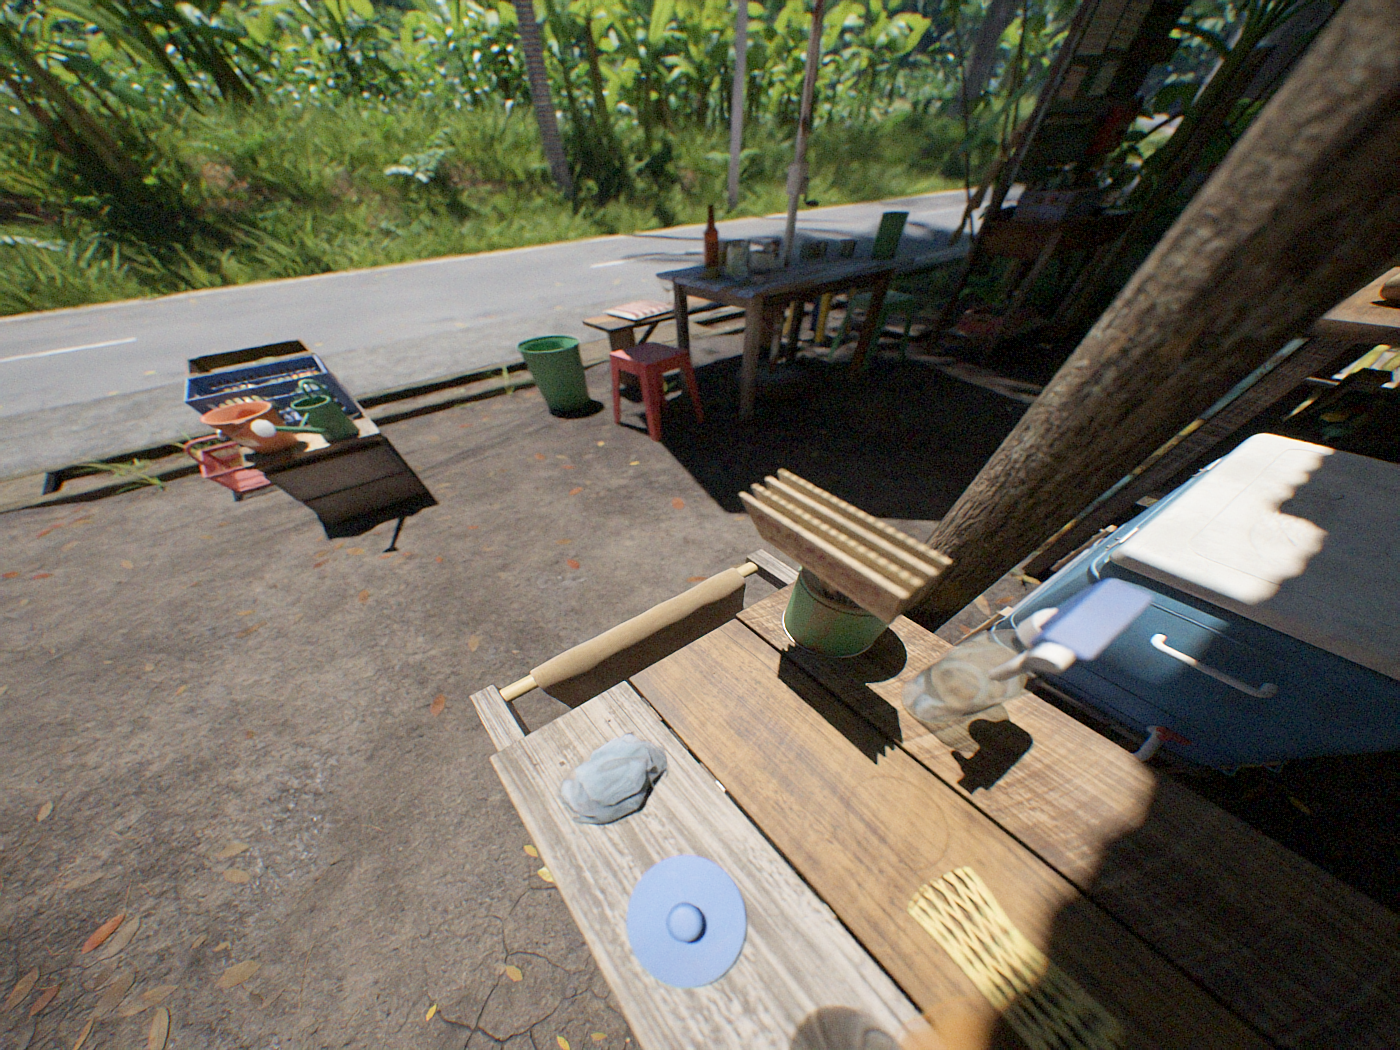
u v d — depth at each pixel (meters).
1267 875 0.289
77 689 1.193
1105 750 0.351
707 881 0.292
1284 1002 0.247
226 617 1.366
